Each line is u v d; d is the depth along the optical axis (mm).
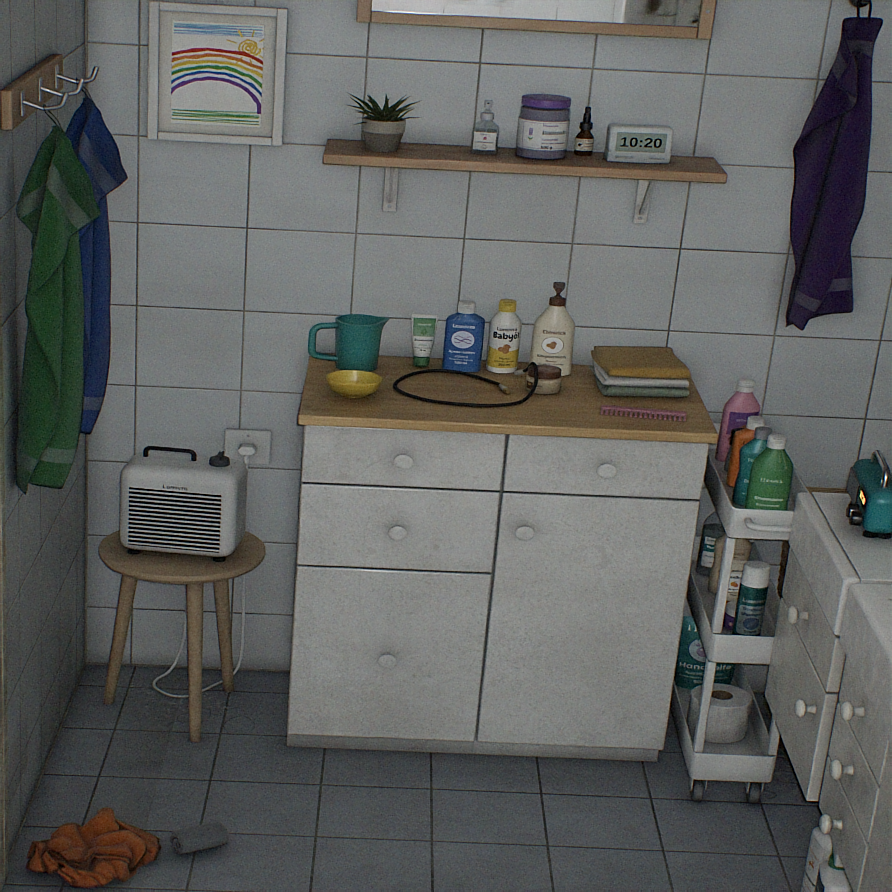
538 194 3777
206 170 3753
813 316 3876
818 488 3988
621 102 3702
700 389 3952
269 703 4075
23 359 3234
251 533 4084
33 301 3046
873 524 3082
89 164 3282
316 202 3781
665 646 3731
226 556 3831
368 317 3815
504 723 3802
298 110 3705
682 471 3575
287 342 3903
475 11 3617
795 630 3258
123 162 3746
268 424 3979
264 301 3866
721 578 3537
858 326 3897
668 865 3538
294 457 4011
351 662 3742
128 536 3787
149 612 4163
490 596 3705
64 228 3028
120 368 3925
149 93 3673
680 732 3851
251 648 4202
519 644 3728
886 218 3802
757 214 3797
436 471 3572
